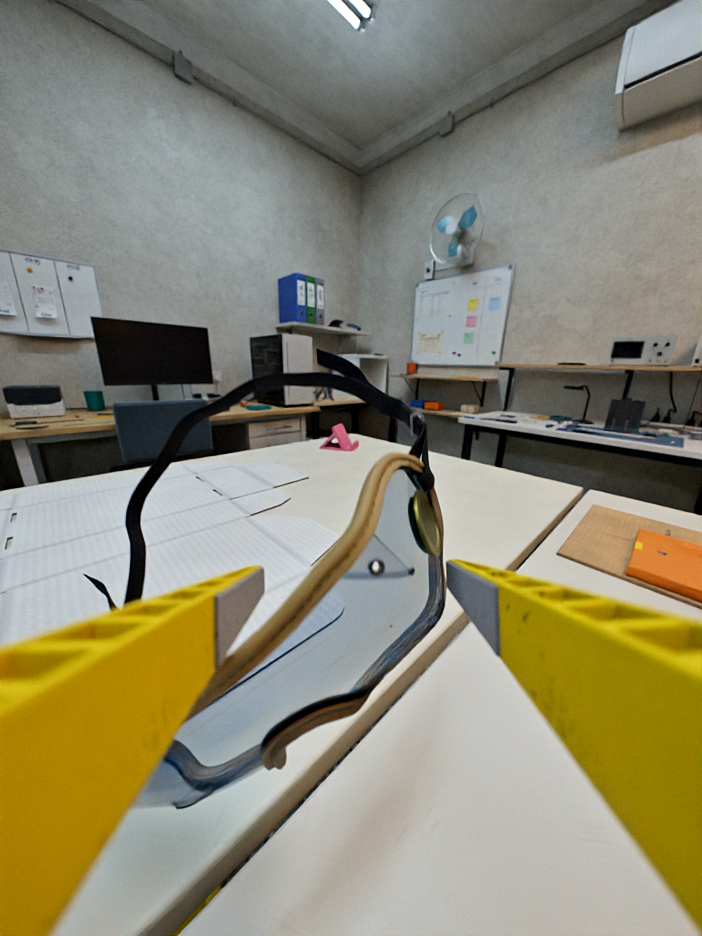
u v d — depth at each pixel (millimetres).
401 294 2568
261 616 261
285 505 480
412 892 124
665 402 1576
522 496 541
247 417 1709
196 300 2012
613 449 1304
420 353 2534
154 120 1664
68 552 339
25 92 1346
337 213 2560
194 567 321
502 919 118
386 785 158
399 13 1505
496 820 146
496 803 152
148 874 126
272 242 2256
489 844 138
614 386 1710
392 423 2804
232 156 1955
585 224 1661
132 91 1578
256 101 1964
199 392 2156
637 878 128
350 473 636
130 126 1606
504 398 2145
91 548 348
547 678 54
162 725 50
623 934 114
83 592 281
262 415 1766
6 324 1471
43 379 1611
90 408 1618
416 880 127
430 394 2557
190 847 134
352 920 117
